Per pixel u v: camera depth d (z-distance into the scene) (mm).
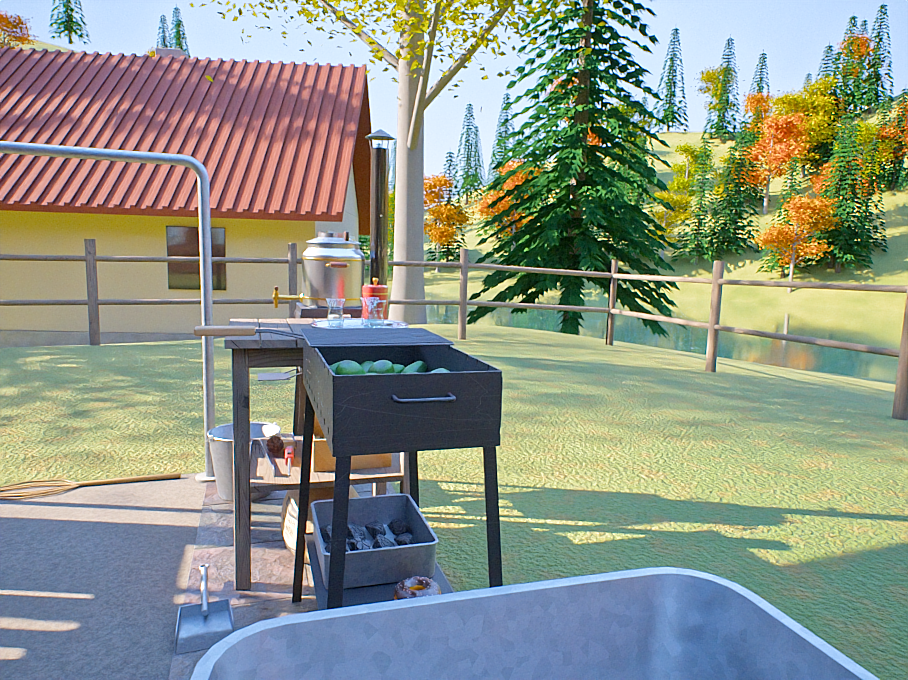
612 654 748
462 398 1173
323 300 2516
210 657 600
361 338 1529
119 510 2448
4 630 1689
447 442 1176
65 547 2145
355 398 1116
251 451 2183
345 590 1501
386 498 1841
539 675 720
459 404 1173
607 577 766
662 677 756
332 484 1929
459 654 699
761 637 703
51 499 2543
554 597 739
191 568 2012
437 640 695
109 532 2261
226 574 1979
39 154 2462
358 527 1784
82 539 2205
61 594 1861
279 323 2188
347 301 2539
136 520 2362
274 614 1768
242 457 1841
